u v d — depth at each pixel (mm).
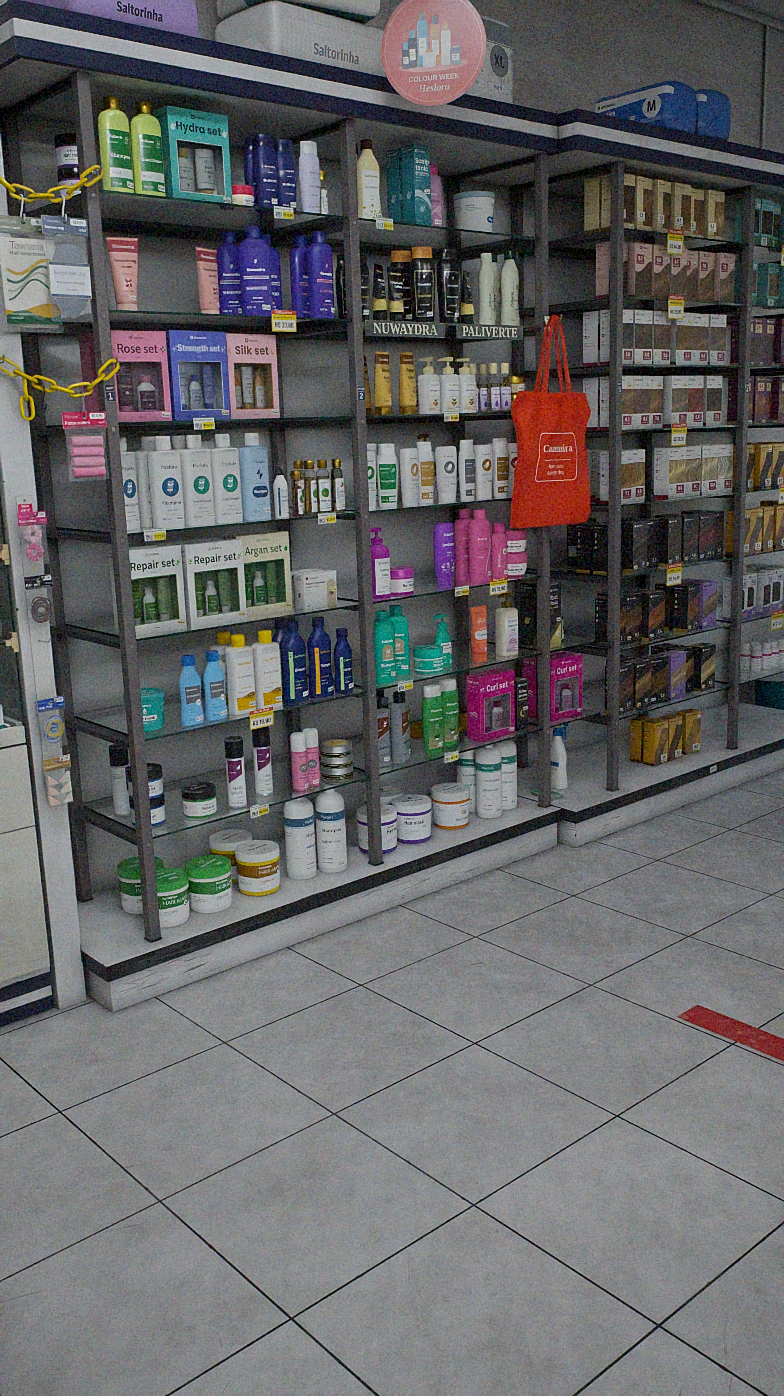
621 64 4247
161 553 2911
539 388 3593
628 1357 1794
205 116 2805
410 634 3969
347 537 3732
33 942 2855
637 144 3592
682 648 4347
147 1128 2424
